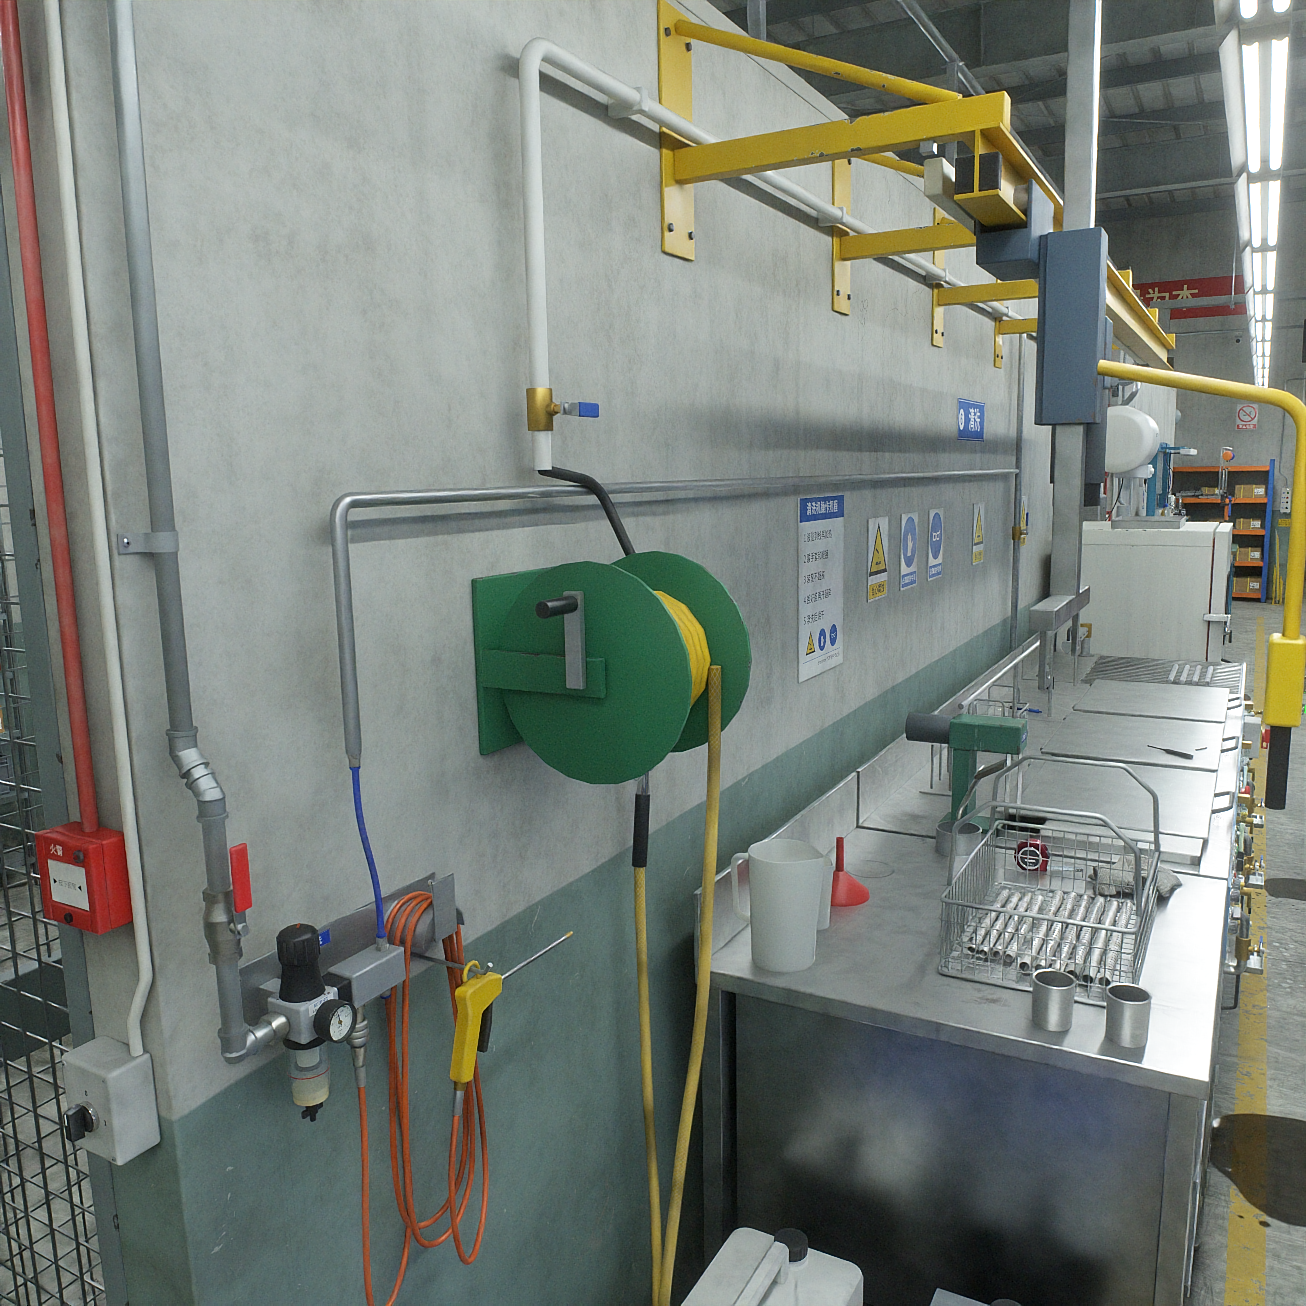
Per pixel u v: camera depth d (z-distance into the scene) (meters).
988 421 4.027
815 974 1.900
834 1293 1.729
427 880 1.389
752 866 2.116
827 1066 1.891
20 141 0.936
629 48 1.694
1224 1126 2.904
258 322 1.108
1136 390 7.311
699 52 1.895
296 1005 1.112
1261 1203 2.594
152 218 0.994
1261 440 13.992
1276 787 1.724
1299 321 13.584
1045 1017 1.689
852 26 7.936
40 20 0.926
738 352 2.108
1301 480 1.646
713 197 1.975
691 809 2.052
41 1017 1.536
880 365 2.875
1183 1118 1.570
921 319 3.184
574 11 1.558
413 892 1.345
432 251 1.329
